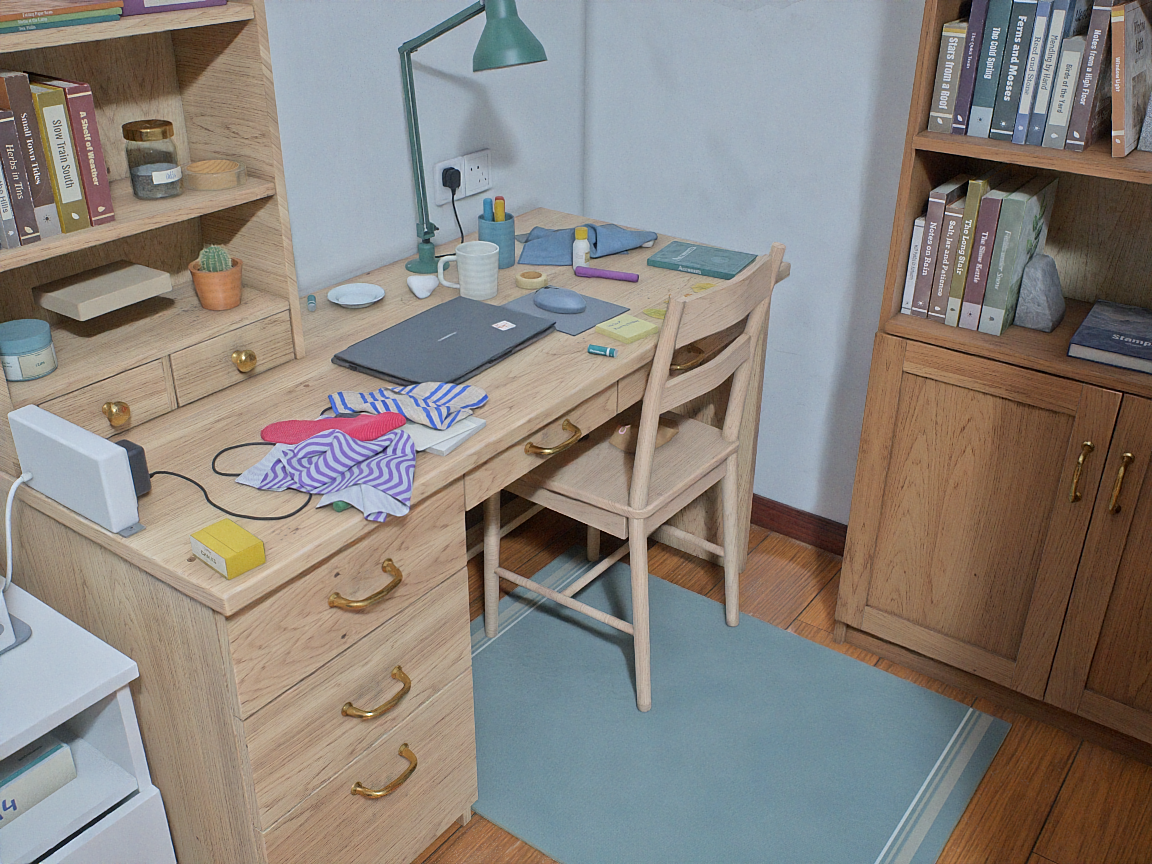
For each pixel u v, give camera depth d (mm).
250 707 1367
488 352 1786
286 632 1382
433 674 1670
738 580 2355
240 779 1426
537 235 2307
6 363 1473
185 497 1425
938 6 1767
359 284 2067
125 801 1511
